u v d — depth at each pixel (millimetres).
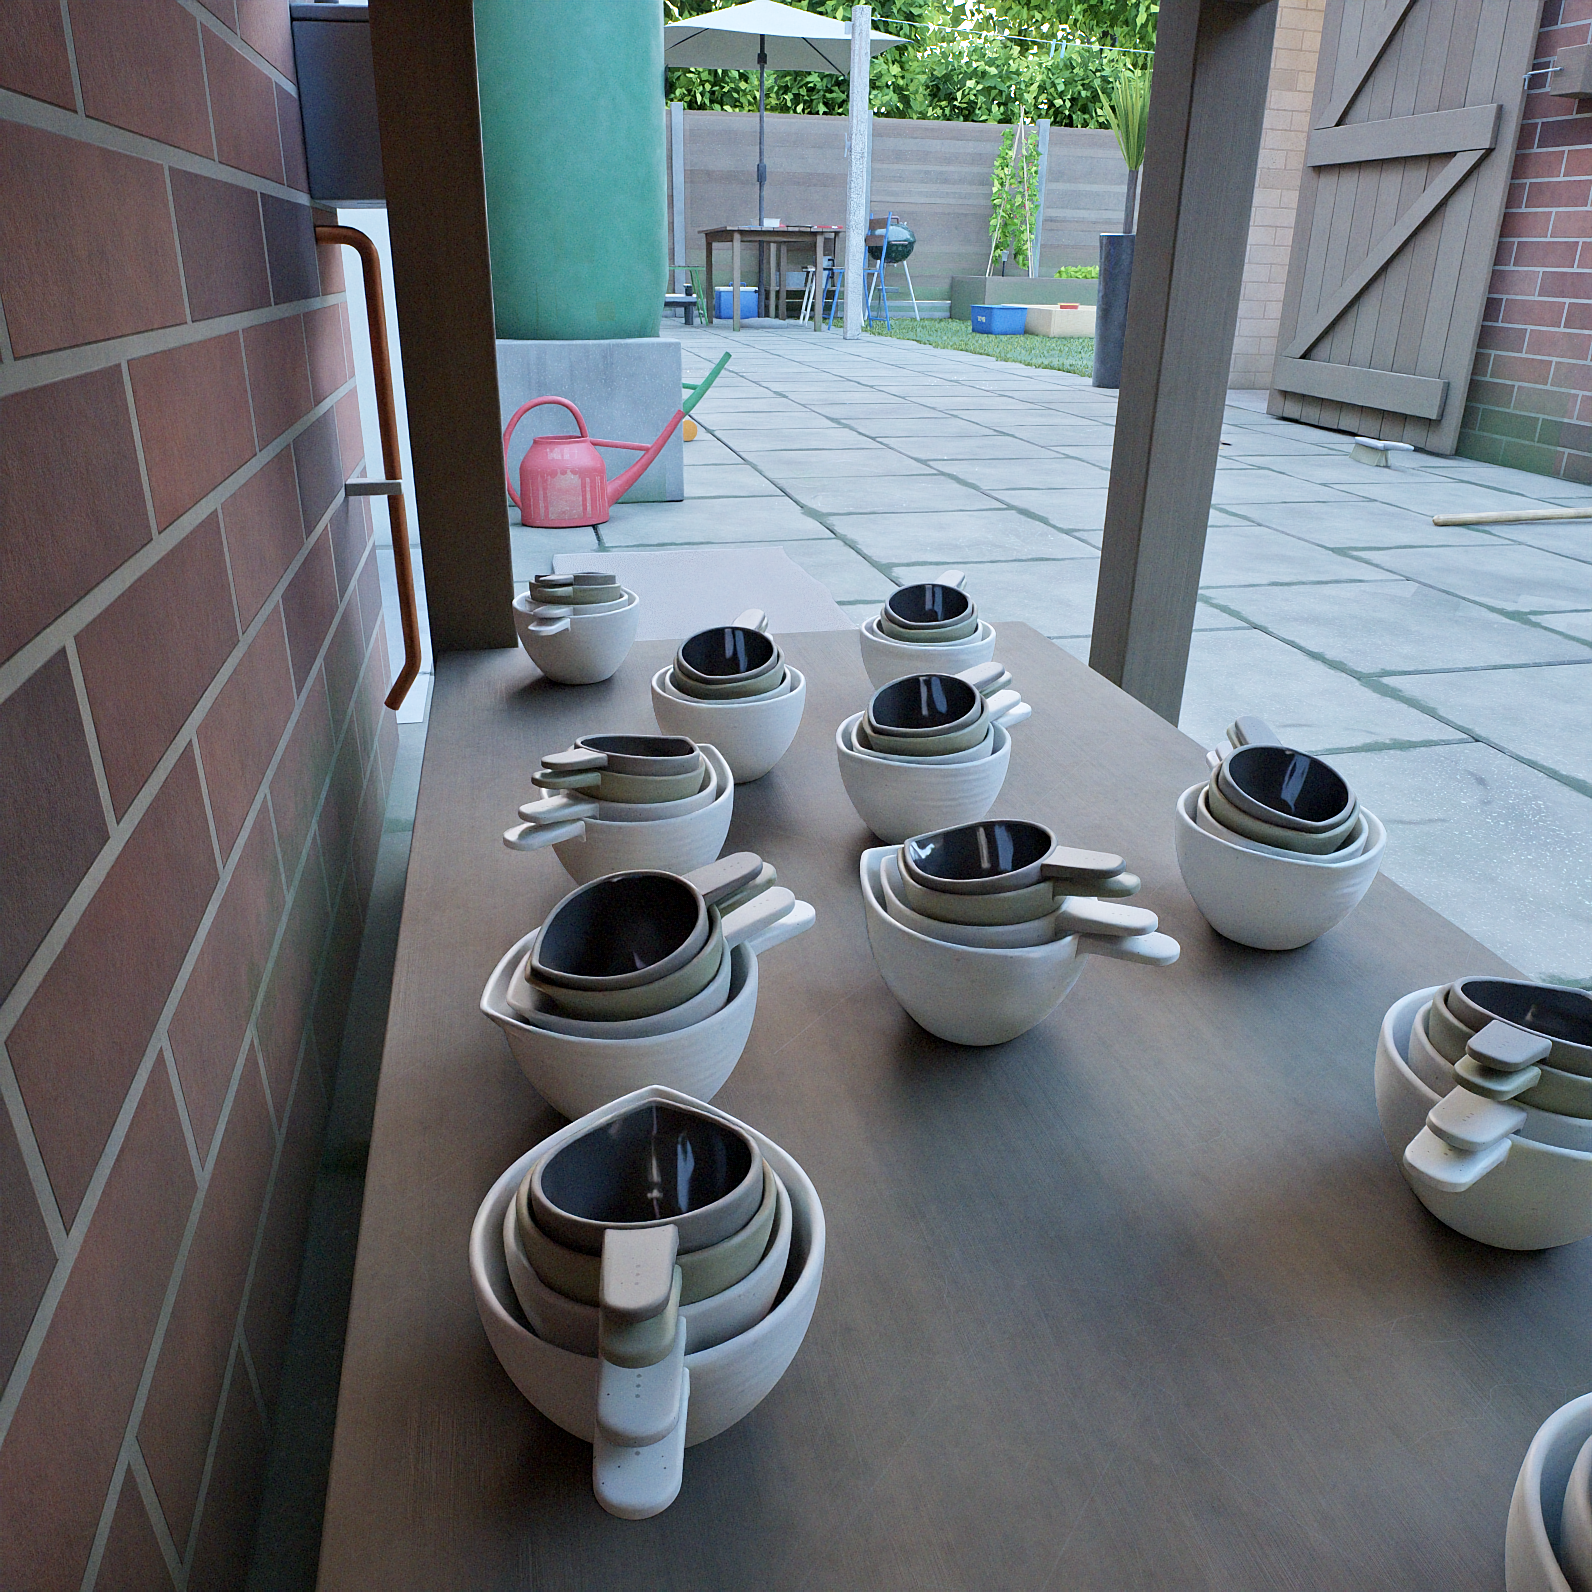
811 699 869
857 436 3555
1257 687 1481
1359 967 544
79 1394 321
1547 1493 264
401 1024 495
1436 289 3361
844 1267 378
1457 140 3197
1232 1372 342
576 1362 274
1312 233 3901
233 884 540
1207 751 786
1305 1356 346
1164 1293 369
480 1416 326
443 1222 393
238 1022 528
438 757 760
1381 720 1380
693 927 438
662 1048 391
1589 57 2793
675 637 1617
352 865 888
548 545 2159
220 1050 495
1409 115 3402
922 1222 397
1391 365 3577
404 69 798
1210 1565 288
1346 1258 382
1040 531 2326
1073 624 1727
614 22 2198
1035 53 14119
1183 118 933
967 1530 297
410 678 1076
